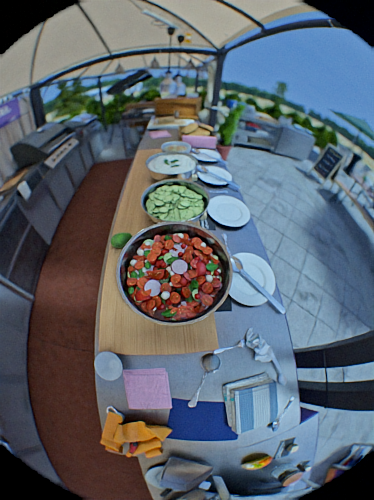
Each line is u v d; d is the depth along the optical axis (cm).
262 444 24.3
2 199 85.6
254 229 77.2
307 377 99.5
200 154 119.4
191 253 50.4
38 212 134.8
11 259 93.3
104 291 50.3
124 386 37.4
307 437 21.5
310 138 303.3
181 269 46.2
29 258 120.7
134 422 27.0
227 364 44.1
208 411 34.5
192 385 39.9
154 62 117.8
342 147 307.3
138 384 38.2
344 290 153.2
